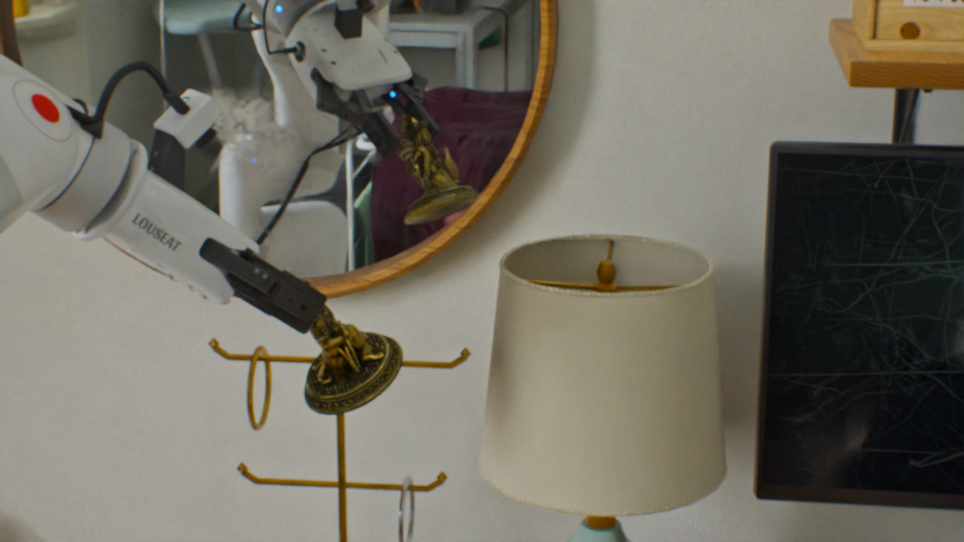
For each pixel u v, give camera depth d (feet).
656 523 5.250
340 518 4.965
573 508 4.389
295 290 4.046
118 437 5.363
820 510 5.182
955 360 4.494
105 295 5.239
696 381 4.410
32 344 5.309
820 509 5.181
